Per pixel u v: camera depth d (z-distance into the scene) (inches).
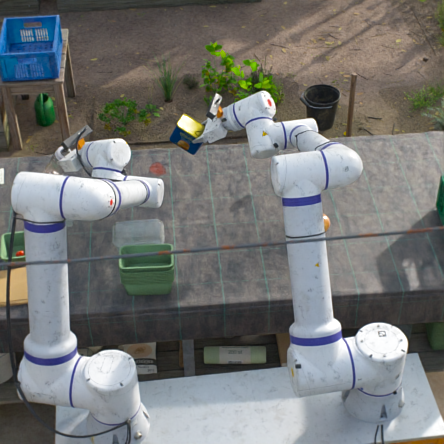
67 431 111.05
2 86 185.18
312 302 104.32
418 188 135.55
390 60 222.00
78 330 119.18
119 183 105.54
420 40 229.04
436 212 131.27
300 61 222.37
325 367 104.74
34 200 95.62
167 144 196.78
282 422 111.47
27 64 182.93
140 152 143.69
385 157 141.58
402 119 202.51
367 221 130.03
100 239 128.14
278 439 109.57
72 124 203.50
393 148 143.39
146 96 210.38
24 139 199.42
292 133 122.74
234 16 240.72
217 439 109.74
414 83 213.82
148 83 215.88
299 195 102.42
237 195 135.09
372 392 108.50
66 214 95.88
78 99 211.27
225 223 130.30
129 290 118.55
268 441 109.38
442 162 140.32
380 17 238.72
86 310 117.47
